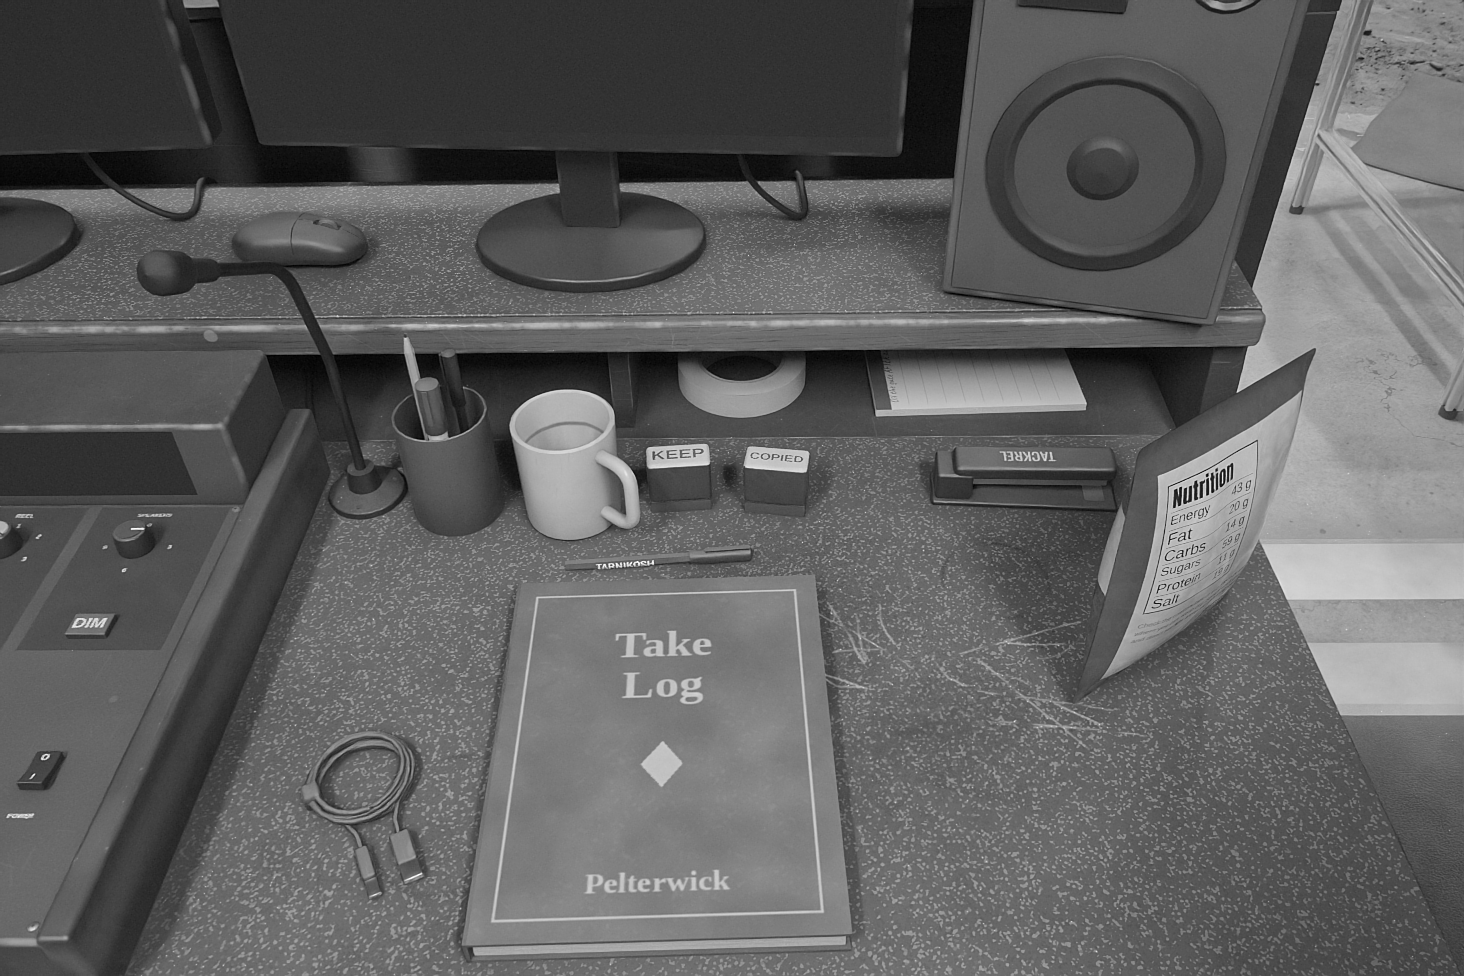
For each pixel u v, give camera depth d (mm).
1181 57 799
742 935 691
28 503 930
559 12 882
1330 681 1777
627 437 1073
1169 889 729
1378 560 1964
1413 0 3848
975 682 853
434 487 944
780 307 962
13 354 952
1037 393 1097
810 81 900
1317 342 2443
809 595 894
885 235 1046
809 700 819
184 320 967
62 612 840
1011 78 839
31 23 902
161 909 734
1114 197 872
